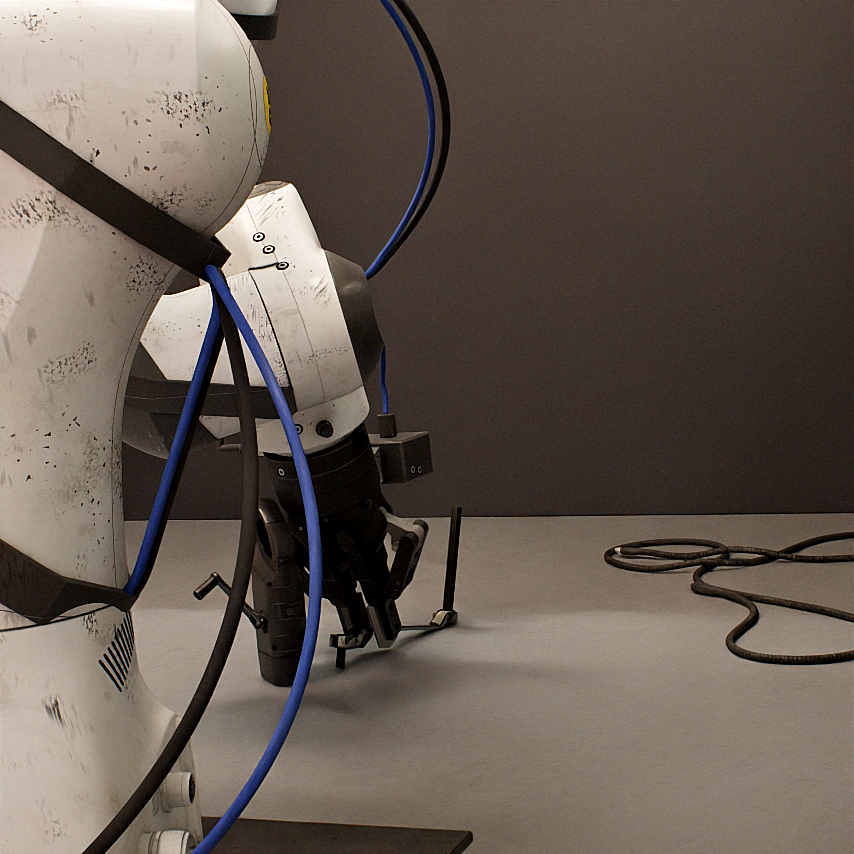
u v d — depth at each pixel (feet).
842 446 5.792
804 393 5.811
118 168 2.186
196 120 2.191
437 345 6.226
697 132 5.817
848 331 5.736
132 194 2.195
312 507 2.003
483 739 3.622
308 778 3.452
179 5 2.229
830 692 3.773
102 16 2.194
